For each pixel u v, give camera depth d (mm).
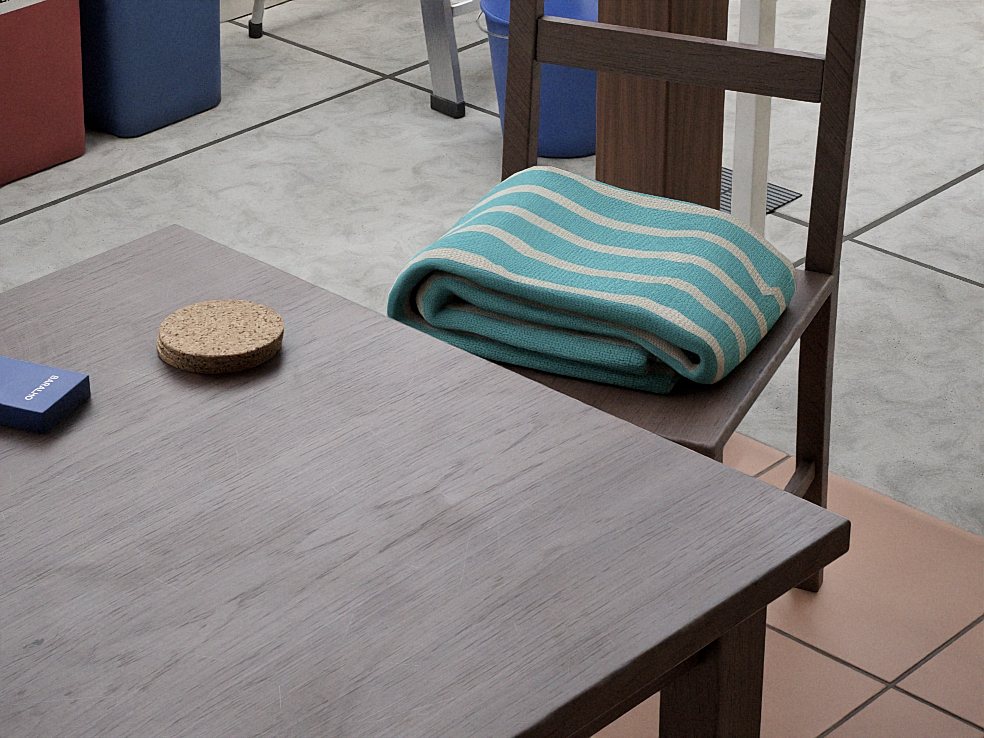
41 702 1522
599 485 1751
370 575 1648
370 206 4012
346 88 4479
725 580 1640
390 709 1513
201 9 4287
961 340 3570
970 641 2885
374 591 1631
